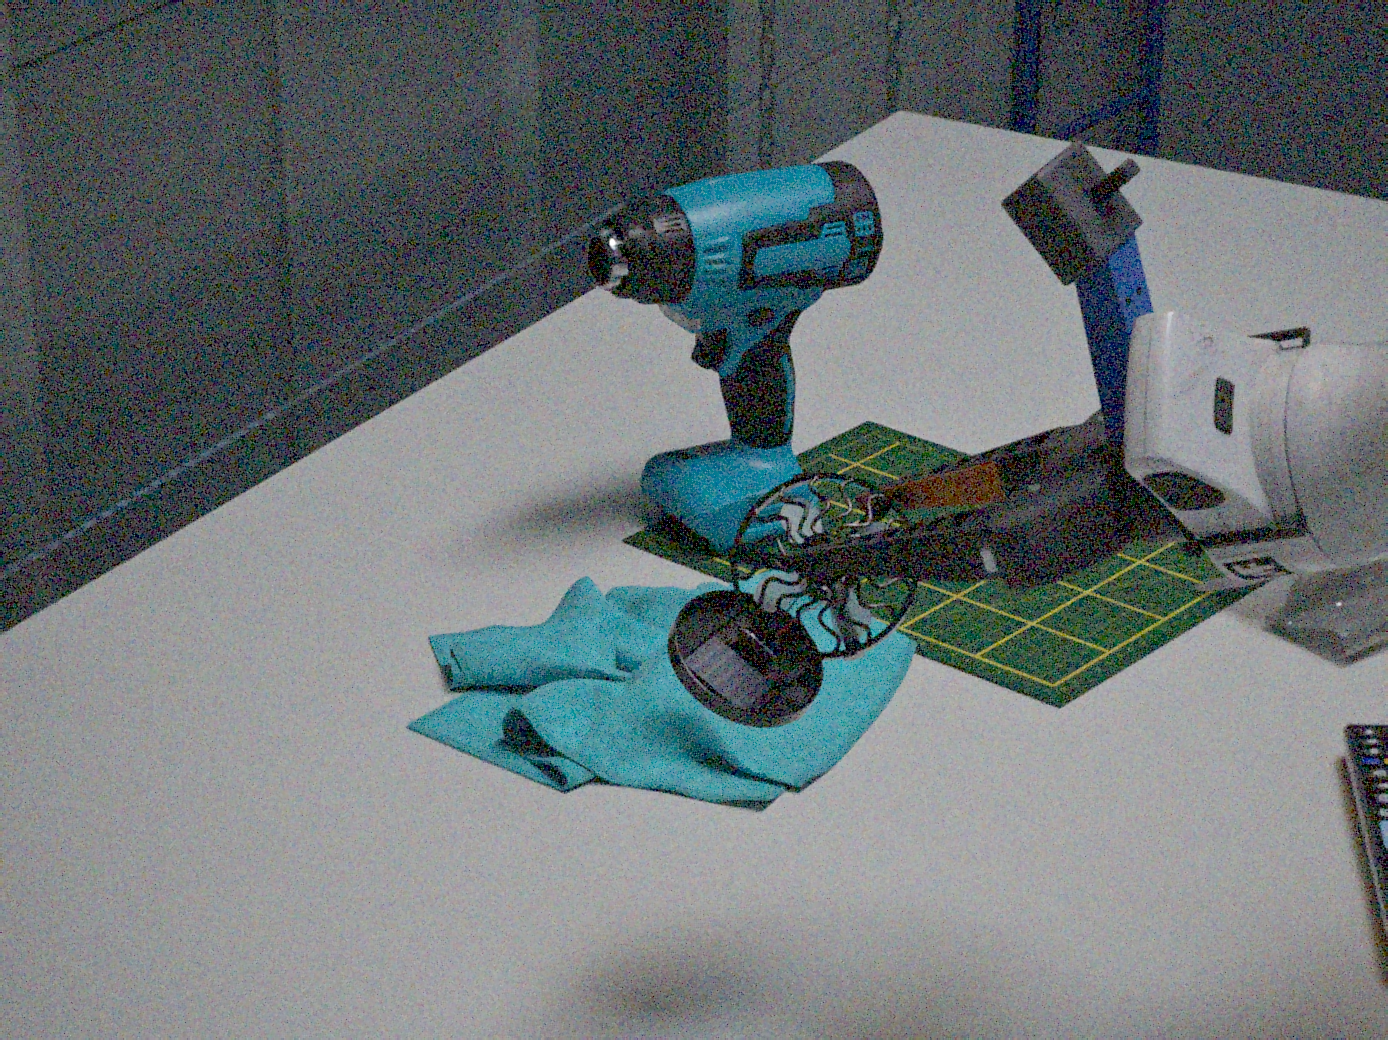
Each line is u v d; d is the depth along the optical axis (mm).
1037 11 3658
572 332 2289
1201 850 1699
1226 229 2454
